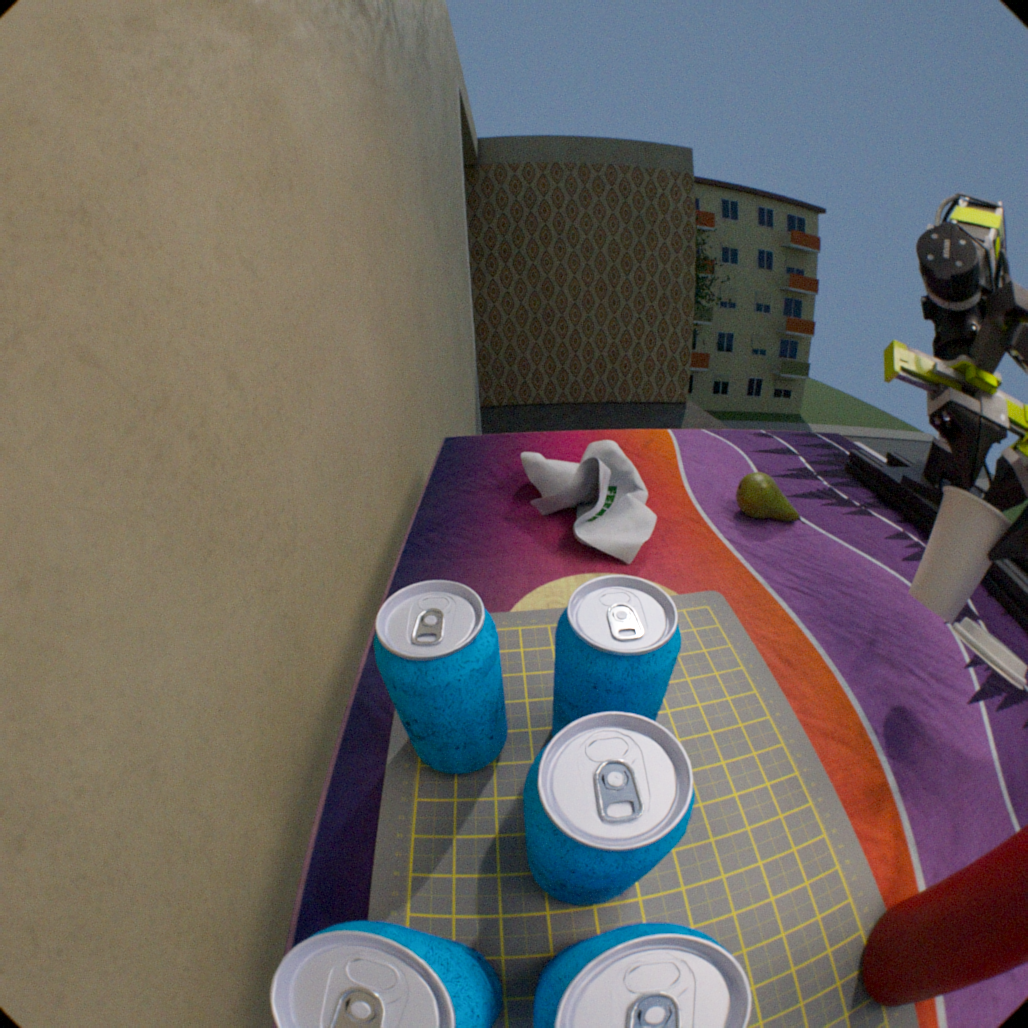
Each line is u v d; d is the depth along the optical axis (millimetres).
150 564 183
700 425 3557
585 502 522
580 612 200
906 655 259
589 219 3283
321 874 169
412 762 242
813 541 431
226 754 220
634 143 2842
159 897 109
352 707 283
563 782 124
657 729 136
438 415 1139
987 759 139
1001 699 173
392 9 414
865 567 375
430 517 531
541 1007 60
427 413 994
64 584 119
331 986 58
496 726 222
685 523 486
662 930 77
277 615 323
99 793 107
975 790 126
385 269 634
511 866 179
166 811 148
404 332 776
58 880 54
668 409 4015
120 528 161
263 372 308
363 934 73
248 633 277
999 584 273
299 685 343
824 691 254
